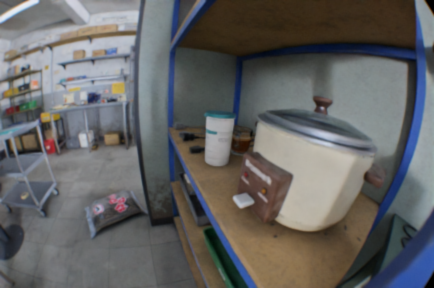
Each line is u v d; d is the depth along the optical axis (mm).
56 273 436
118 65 2453
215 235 565
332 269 124
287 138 187
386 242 120
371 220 183
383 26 99
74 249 685
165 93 810
